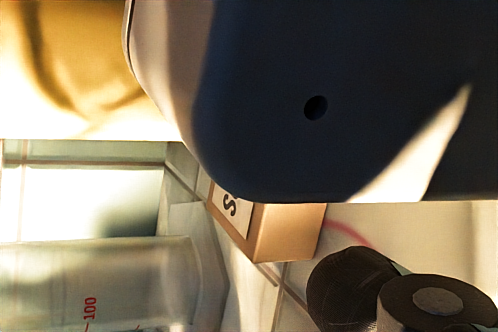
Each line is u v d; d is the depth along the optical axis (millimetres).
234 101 94
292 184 106
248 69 93
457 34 106
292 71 96
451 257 183
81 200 393
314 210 236
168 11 107
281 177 105
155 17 113
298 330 257
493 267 169
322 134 104
